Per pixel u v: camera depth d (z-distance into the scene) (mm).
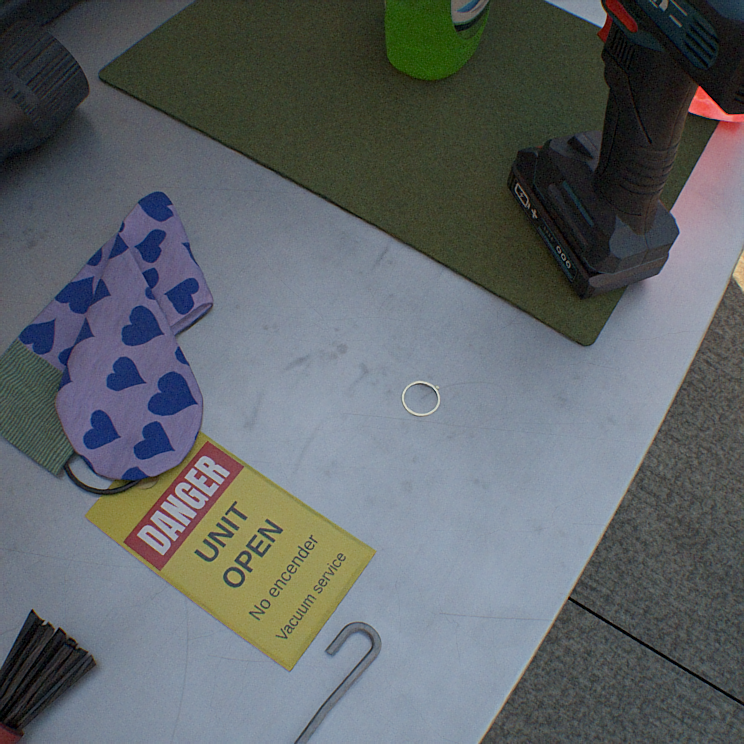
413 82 522
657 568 1293
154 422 387
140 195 464
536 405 412
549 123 512
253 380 409
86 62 523
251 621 348
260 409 401
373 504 381
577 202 415
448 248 454
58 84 442
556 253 443
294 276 442
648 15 304
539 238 462
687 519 1340
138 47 528
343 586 359
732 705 1180
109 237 448
